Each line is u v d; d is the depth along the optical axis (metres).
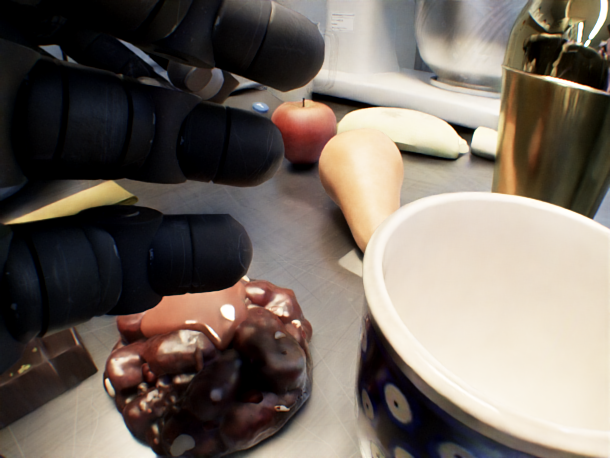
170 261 0.092
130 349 0.136
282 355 0.137
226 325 0.145
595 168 0.161
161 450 0.115
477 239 0.118
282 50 0.089
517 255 0.119
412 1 1.252
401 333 0.061
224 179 0.108
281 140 0.114
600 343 0.098
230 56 0.086
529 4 0.160
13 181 0.060
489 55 0.510
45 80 0.060
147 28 0.068
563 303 0.112
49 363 0.127
